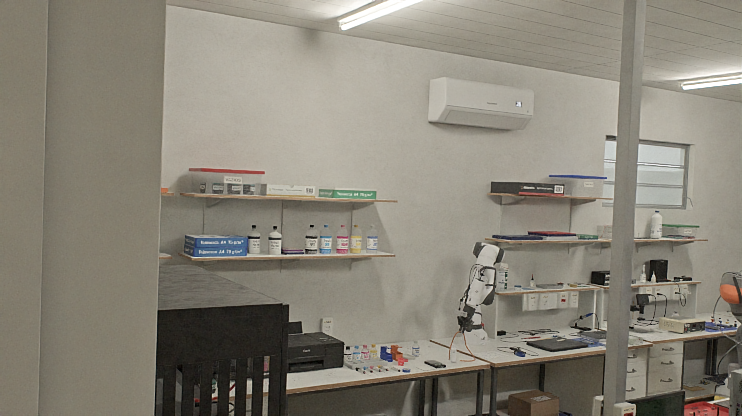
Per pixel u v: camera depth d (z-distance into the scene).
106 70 0.469
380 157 4.531
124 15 0.474
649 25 3.809
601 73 5.333
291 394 3.542
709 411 3.332
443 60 4.754
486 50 4.649
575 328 5.404
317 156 4.294
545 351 4.578
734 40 4.080
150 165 0.487
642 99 5.837
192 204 3.905
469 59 4.870
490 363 4.245
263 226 4.132
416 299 4.734
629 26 2.173
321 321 4.347
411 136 4.648
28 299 0.441
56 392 0.463
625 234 2.179
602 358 4.841
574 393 5.057
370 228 4.518
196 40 3.872
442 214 4.814
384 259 4.585
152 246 0.491
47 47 0.450
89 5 0.462
